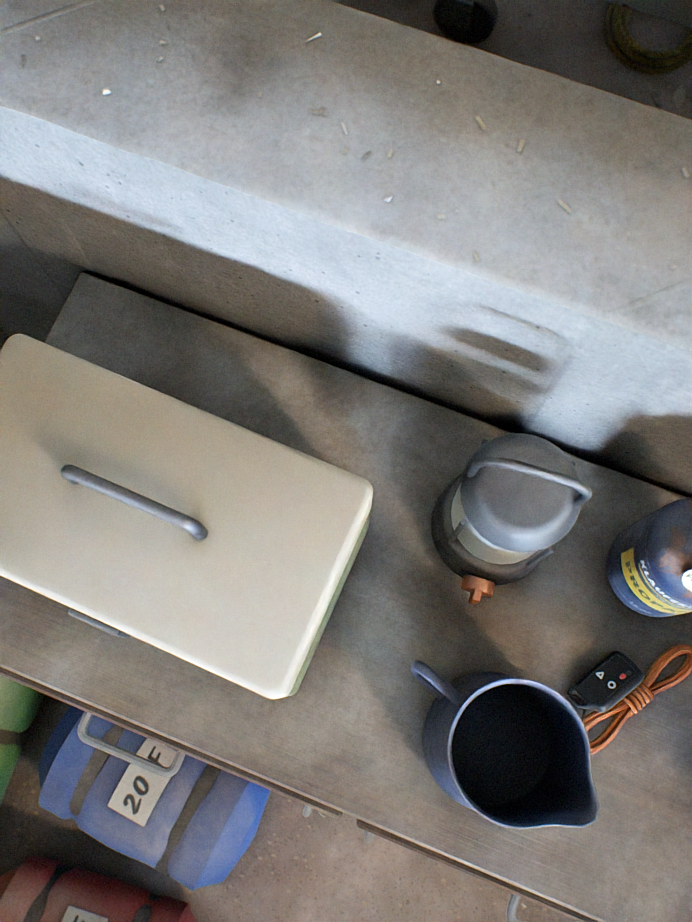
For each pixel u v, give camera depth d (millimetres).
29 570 745
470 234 697
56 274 1090
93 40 744
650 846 852
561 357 764
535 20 2104
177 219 802
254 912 1625
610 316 681
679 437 828
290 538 751
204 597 739
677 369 704
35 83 734
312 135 720
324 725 882
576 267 689
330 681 893
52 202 878
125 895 1516
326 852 1649
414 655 899
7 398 783
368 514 824
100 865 1646
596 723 881
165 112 726
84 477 726
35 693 1612
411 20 2106
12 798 1676
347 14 749
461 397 950
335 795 866
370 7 2116
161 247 879
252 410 965
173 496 760
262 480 763
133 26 747
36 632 906
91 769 1482
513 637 902
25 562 747
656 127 720
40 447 772
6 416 779
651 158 713
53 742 1523
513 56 2079
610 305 681
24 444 773
